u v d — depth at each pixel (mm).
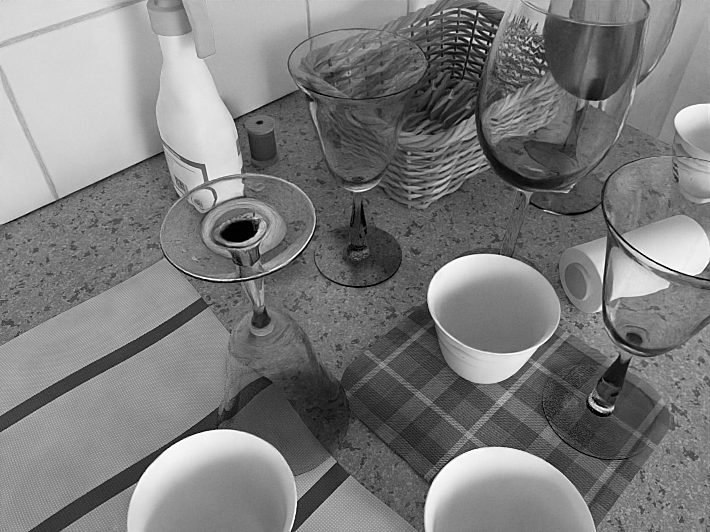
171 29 461
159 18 456
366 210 579
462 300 453
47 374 457
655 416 430
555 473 335
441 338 412
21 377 455
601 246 474
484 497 361
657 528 382
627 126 668
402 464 410
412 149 512
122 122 588
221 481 369
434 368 457
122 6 529
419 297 507
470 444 416
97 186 603
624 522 385
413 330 480
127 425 429
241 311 498
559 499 335
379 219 571
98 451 416
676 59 1478
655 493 397
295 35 670
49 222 569
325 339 479
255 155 613
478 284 448
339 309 499
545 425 425
